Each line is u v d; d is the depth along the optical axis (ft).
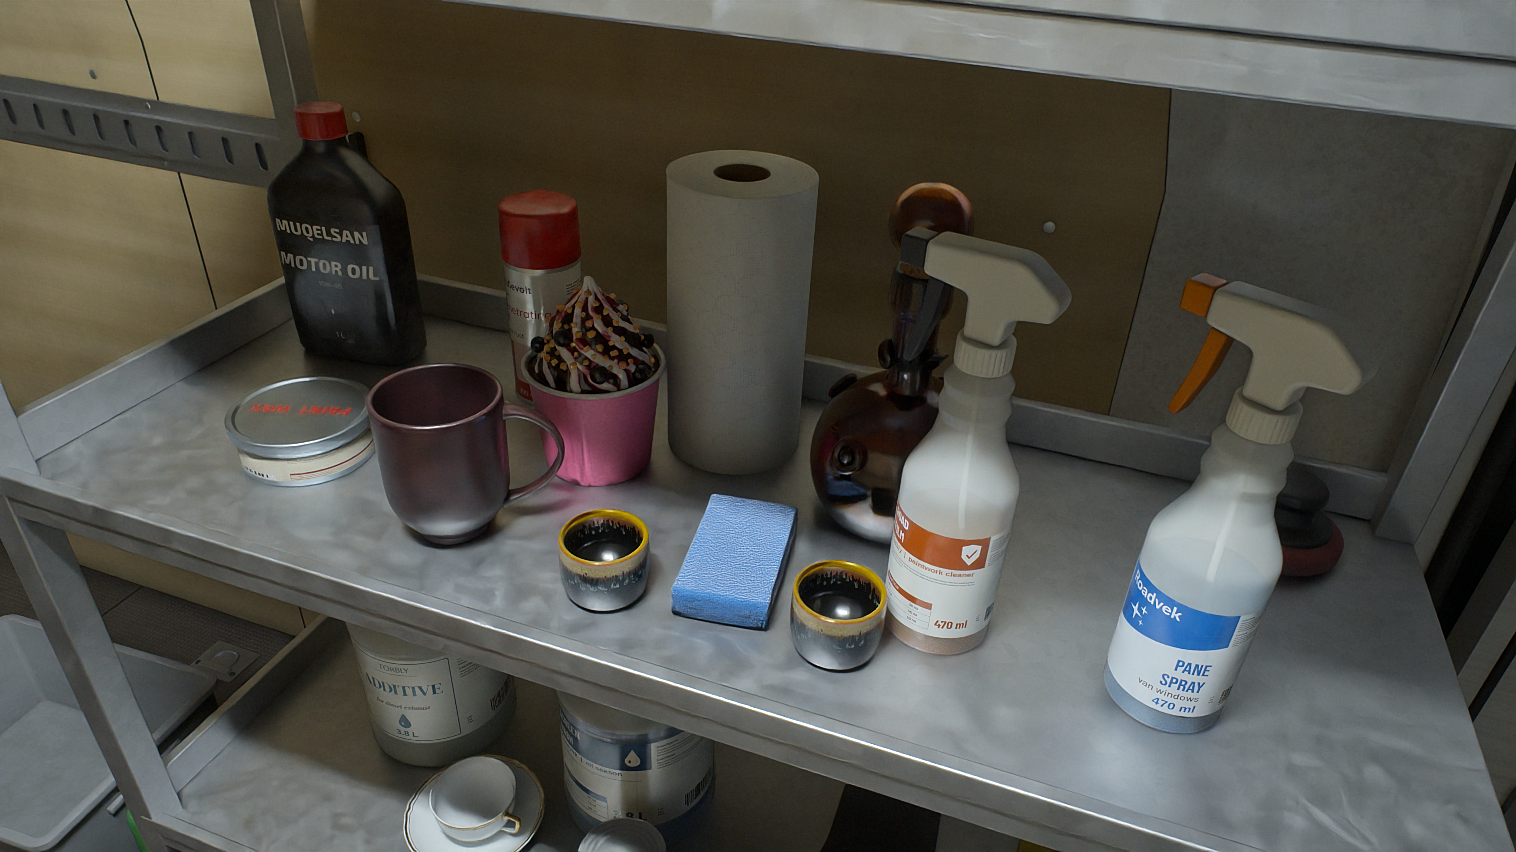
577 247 2.665
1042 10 1.097
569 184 3.575
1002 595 2.242
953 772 1.745
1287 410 1.614
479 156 3.646
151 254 4.507
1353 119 2.618
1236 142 2.751
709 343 2.400
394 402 2.254
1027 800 1.716
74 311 4.901
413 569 2.225
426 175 3.769
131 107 4.094
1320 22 1.014
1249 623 1.769
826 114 3.117
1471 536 2.985
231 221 4.235
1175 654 1.819
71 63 4.097
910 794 1.820
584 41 3.254
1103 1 1.071
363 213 2.726
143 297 4.673
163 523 2.219
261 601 5.631
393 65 3.571
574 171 3.541
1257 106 2.679
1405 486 2.413
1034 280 1.654
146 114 4.085
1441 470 2.364
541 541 2.329
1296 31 1.025
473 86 3.507
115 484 2.440
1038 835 1.759
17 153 4.475
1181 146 2.807
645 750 2.845
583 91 3.367
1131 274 3.054
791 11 1.194
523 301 2.668
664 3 1.242
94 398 2.621
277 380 2.898
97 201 4.454
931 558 1.940
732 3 1.213
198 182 4.187
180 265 4.478
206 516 2.350
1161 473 2.683
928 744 1.873
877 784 1.837
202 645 5.609
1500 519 3.886
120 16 3.874
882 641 2.100
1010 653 2.088
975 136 2.996
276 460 2.419
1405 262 2.776
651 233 3.561
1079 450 2.732
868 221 3.258
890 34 1.169
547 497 2.476
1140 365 3.185
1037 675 2.037
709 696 1.867
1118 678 1.948
